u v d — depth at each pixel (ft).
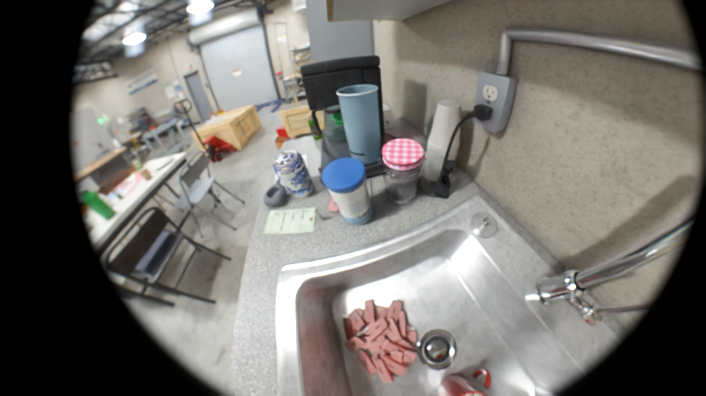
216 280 1.353
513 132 0.829
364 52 3.269
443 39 1.258
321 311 0.544
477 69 1.009
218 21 8.084
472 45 0.982
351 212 0.837
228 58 10.909
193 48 7.947
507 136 0.880
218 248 2.049
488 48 0.860
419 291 0.805
